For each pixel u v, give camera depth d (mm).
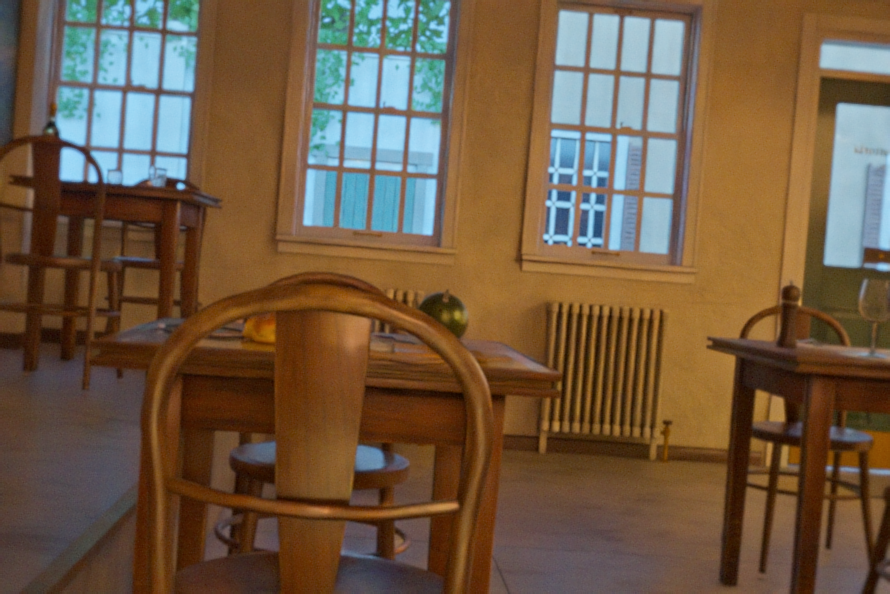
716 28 5991
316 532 1325
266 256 5879
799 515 2948
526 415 5986
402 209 6020
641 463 5837
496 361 1873
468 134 5926
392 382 1731
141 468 1775
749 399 3509
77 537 2032
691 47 6067
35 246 4460
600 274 5974
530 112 5943
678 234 6089
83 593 1944
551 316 5843
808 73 6010
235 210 5862
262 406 1797
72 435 3095
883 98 6099
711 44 5967
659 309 6015
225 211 5859
